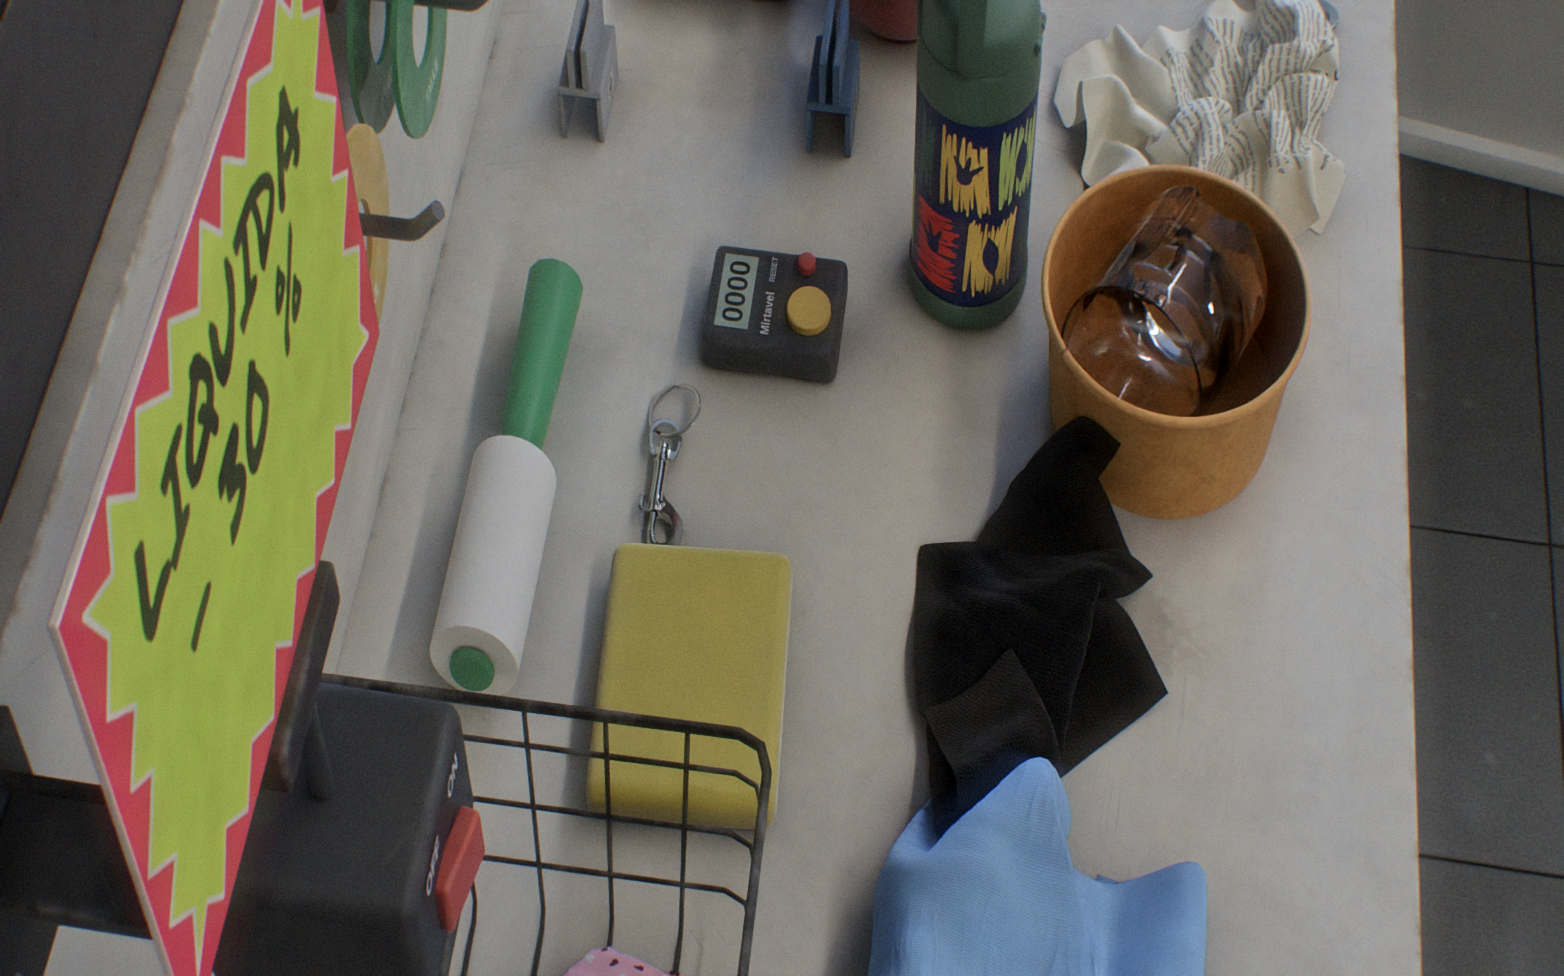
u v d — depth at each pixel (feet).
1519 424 7.707
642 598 4.009
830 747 3.939
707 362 4.338
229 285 2.065
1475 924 6.774
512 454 4.063
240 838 2.217
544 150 4.657
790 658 4.031
